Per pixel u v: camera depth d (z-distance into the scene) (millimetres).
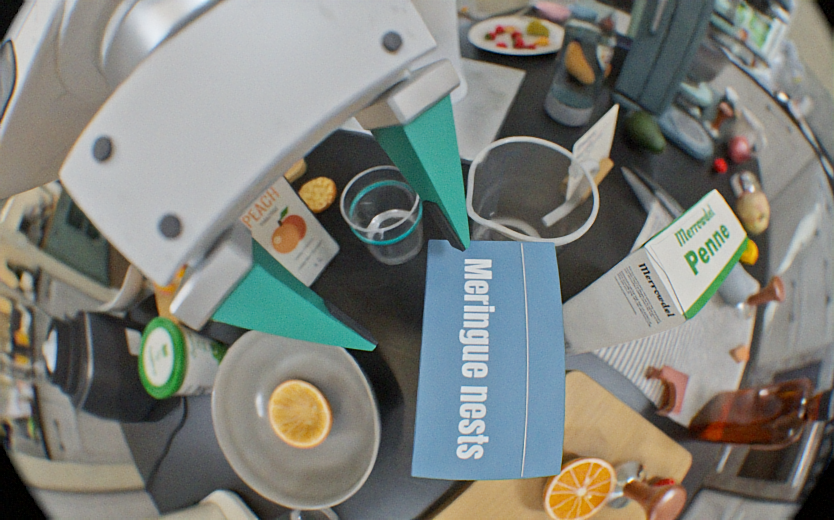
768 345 624
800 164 585
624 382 237
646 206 335
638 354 247
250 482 166
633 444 185
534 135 417
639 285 128
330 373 272
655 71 325
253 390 253
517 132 423
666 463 160
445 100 92
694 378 212
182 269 339
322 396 233
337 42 52
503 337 128
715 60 318
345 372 267
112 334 225
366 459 203
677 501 84
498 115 426
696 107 437
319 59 52
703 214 121
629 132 374
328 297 327
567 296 294
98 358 177
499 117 423
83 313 191
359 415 247
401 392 268
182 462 220
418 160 97
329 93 56
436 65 81
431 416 114
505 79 480
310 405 246
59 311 690
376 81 61
